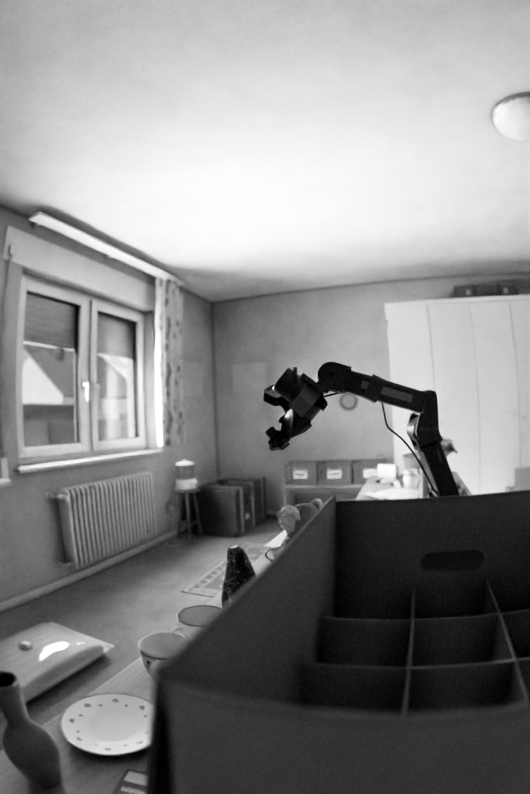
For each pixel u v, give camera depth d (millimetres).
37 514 2392
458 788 96
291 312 4780
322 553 479
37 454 2553
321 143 1937
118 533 2957
